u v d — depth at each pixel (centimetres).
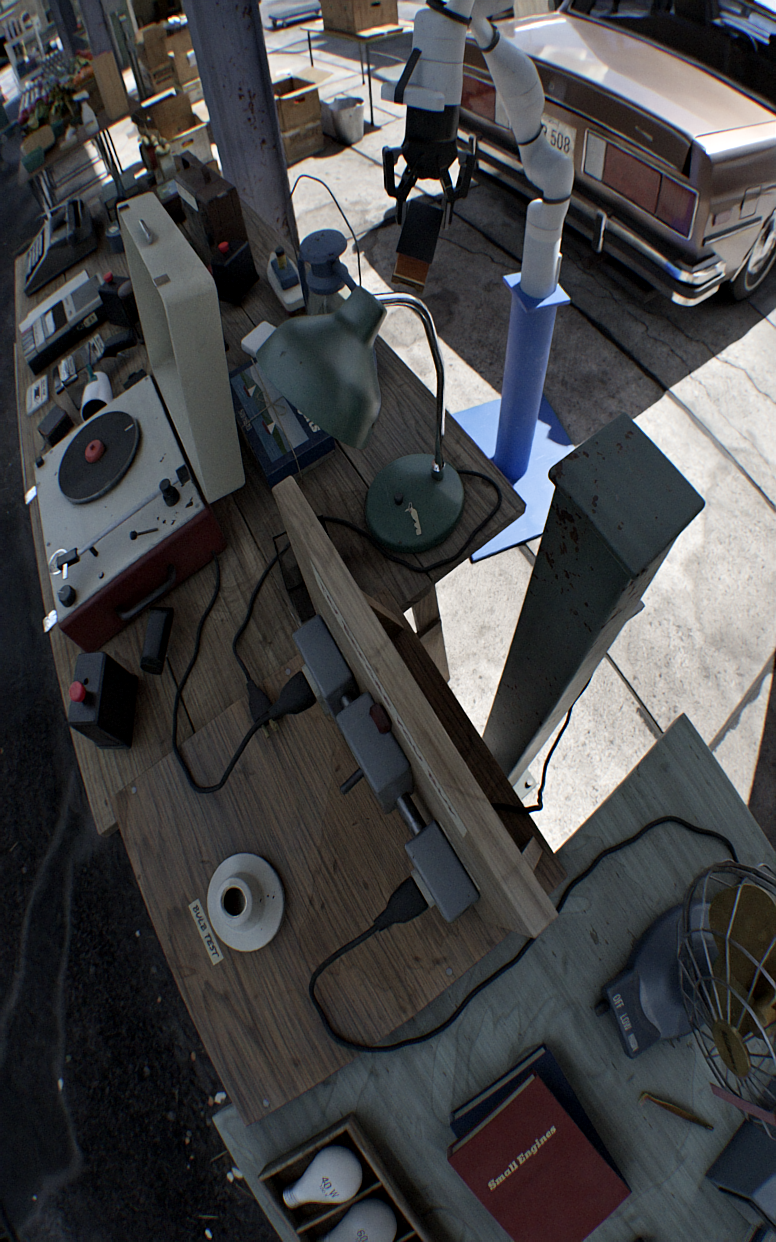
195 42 140.2
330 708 50.9
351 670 49.7
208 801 60.3
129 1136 96.4
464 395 192.0
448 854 41.8
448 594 158.0
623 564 38.8
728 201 141.4
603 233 176.9
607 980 50.2
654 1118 42.0
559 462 42.7
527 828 56.5
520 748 86.0
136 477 73.4
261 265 111.6
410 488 75.8
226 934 52.2
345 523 77.9
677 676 140.9
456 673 147.6
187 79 393.3
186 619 73.8
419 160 59.6
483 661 148.4
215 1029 48.9
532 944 53.1
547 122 177.7
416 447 83.6
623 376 192.6
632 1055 44.0
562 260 229.1
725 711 134.8
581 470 42.2
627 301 214.0
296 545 42.9
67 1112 97.5
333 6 273.6
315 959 52.1
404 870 55.8
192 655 71.4
